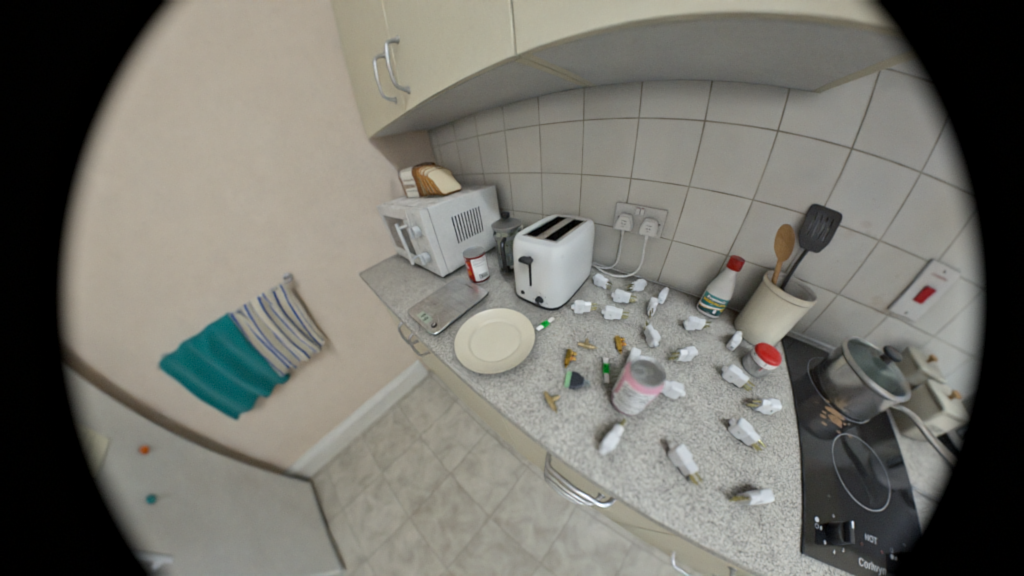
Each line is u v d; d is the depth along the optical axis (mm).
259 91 348
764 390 302
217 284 440
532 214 785
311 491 759
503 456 995
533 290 542
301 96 450
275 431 694
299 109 466
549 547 660
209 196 355
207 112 262
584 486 458
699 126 335
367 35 360
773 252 355
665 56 217
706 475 229
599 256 702
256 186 461
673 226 494
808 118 193
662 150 412
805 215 275
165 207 257
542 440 315
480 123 679
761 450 217
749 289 431
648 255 585
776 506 163
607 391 369
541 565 607
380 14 298
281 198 539
